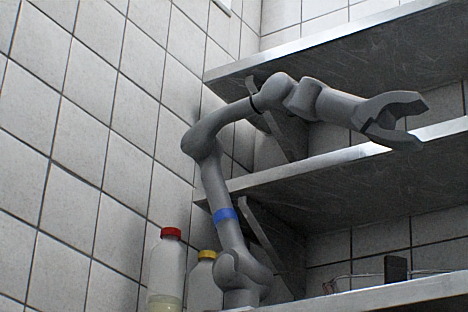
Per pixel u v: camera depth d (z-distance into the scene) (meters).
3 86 1.719
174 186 2.116
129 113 2.038
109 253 1.865
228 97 2.302
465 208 2.031
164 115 2.153
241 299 1.654
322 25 2.542
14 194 1.675
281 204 2.077
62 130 1.833
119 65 2.052
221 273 1.658
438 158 1.861
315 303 1.475
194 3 2.393
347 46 2.091
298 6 2.630
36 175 1.737
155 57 2.178
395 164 1.891
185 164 2.178
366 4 2.484
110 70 2.017
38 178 1.740
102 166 1.913
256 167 2.440
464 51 2.084
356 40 2.070
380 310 1.409
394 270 1.455
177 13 2.311
